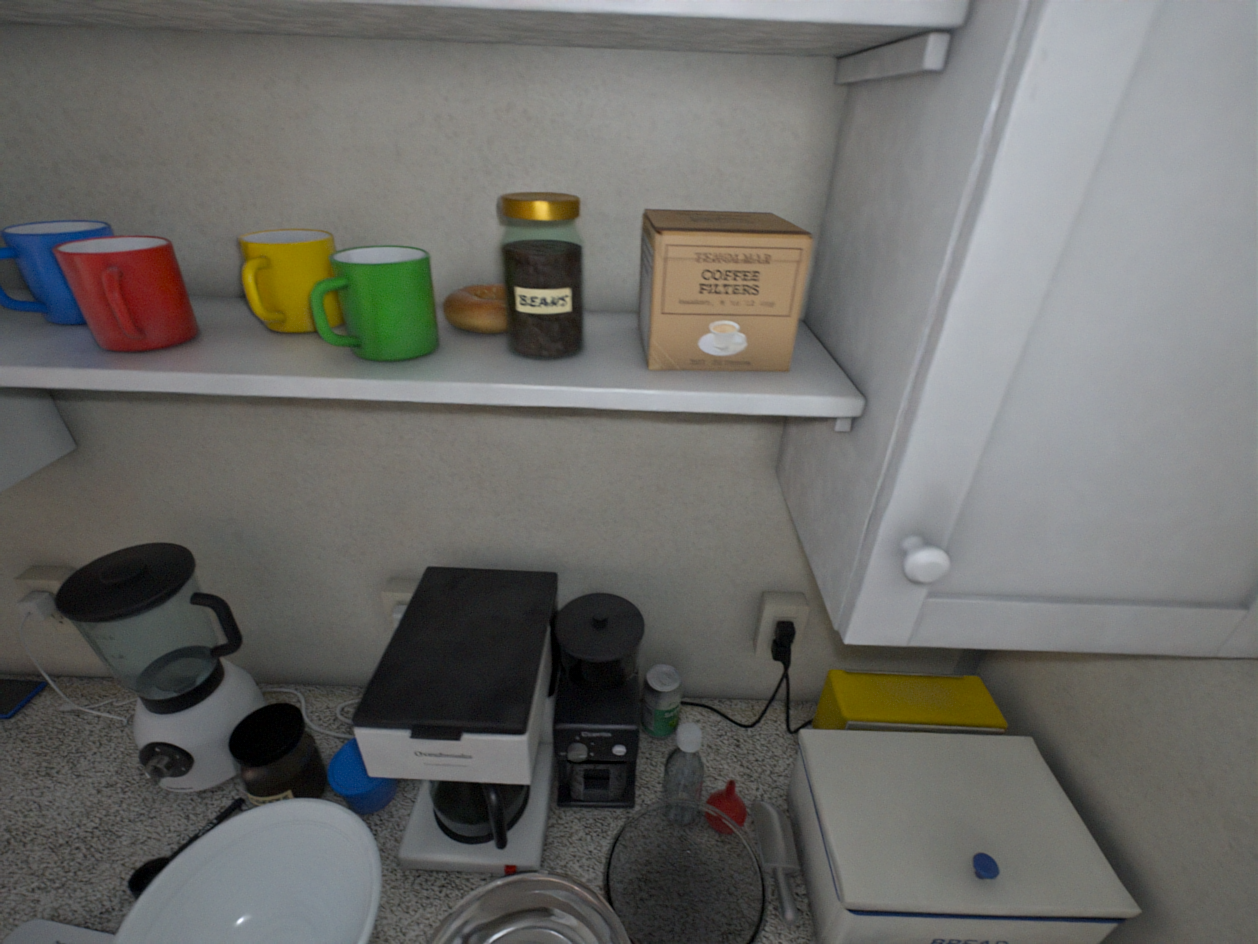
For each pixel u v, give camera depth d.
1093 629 0.546
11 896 0.781
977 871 0.683
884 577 0.517
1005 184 0.357
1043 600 0.534
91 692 1.051
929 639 0.556
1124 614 0.536
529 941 0.732
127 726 0.997
